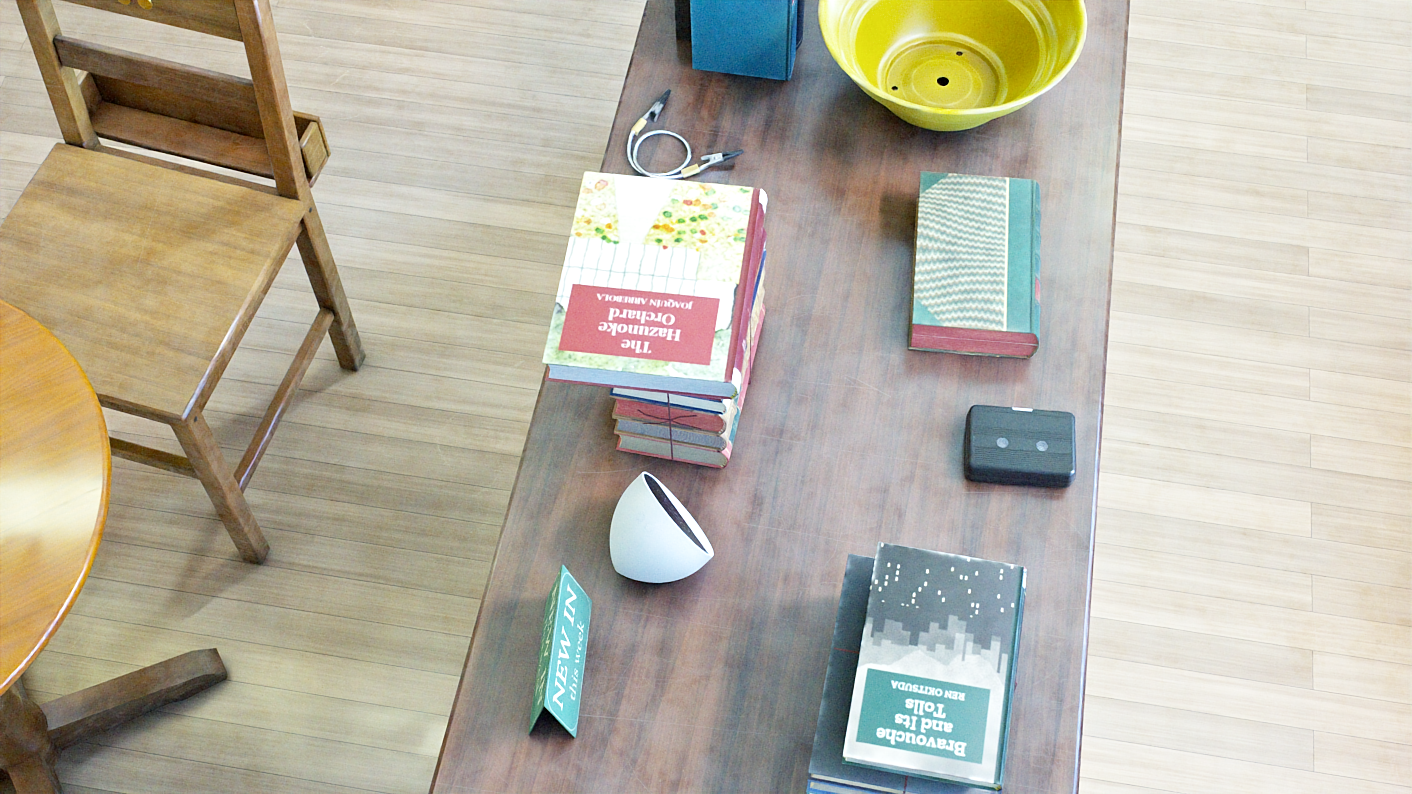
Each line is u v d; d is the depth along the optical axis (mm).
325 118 3144
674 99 2156
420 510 2705
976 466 1836
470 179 3066
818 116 2140
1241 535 2677
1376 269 2952
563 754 1694
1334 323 2892
